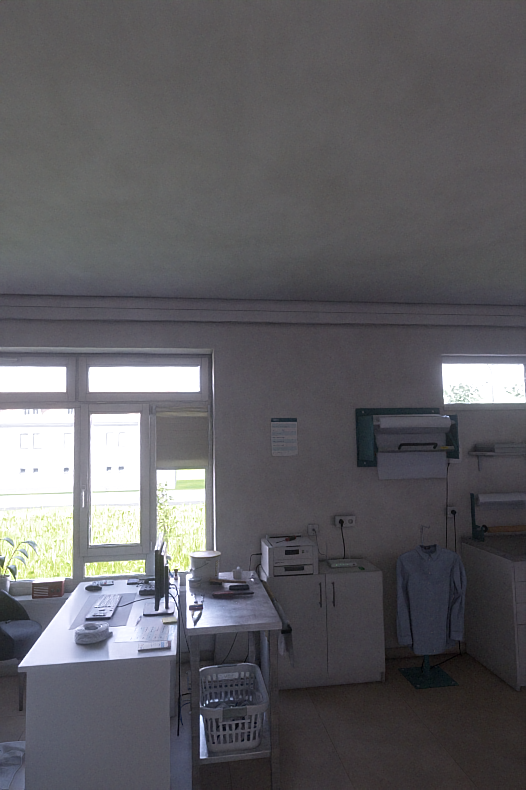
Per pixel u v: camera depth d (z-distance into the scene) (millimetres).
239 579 3324
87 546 4109
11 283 3588
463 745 2942
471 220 2663
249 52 1478
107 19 1354
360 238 2880
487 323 4403
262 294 3968
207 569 3286
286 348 4193
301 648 3626
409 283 3747
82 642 2576
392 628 4139
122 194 2318
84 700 2401
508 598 3647
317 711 3334
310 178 2203
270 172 2147
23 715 3346
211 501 4287
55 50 1458
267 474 4091
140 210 2482
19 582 4029
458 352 4408
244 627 2521
